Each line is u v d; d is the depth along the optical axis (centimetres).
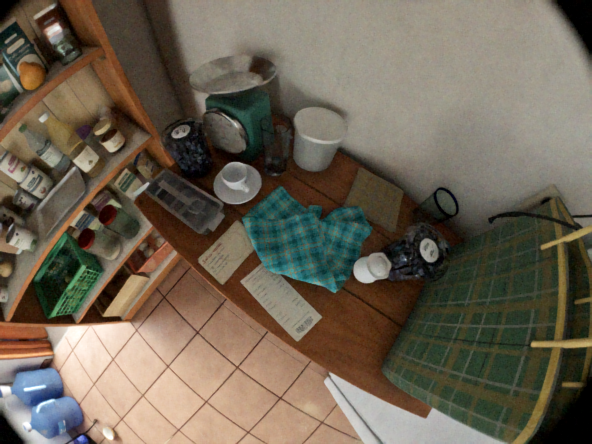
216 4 35.1
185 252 39.5
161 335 100.0
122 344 92.9
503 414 6.4
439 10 16.0
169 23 47.5
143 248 108.4
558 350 5.4
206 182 47.3
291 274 36.6
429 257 28.4
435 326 25.5
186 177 47.7
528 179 23.0
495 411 7.4
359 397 58.3
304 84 45.2
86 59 25.0
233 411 83.6
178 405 81.1
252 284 37.7
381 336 34.1
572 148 12.2
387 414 40.7
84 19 19.7
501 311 15.3
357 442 74.9
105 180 49.5
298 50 37.7
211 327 106.0
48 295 51.3
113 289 91.0
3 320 22.4
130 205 85.9
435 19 17.5
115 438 58.5
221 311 110.9
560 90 9.6
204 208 41.6
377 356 32.2
